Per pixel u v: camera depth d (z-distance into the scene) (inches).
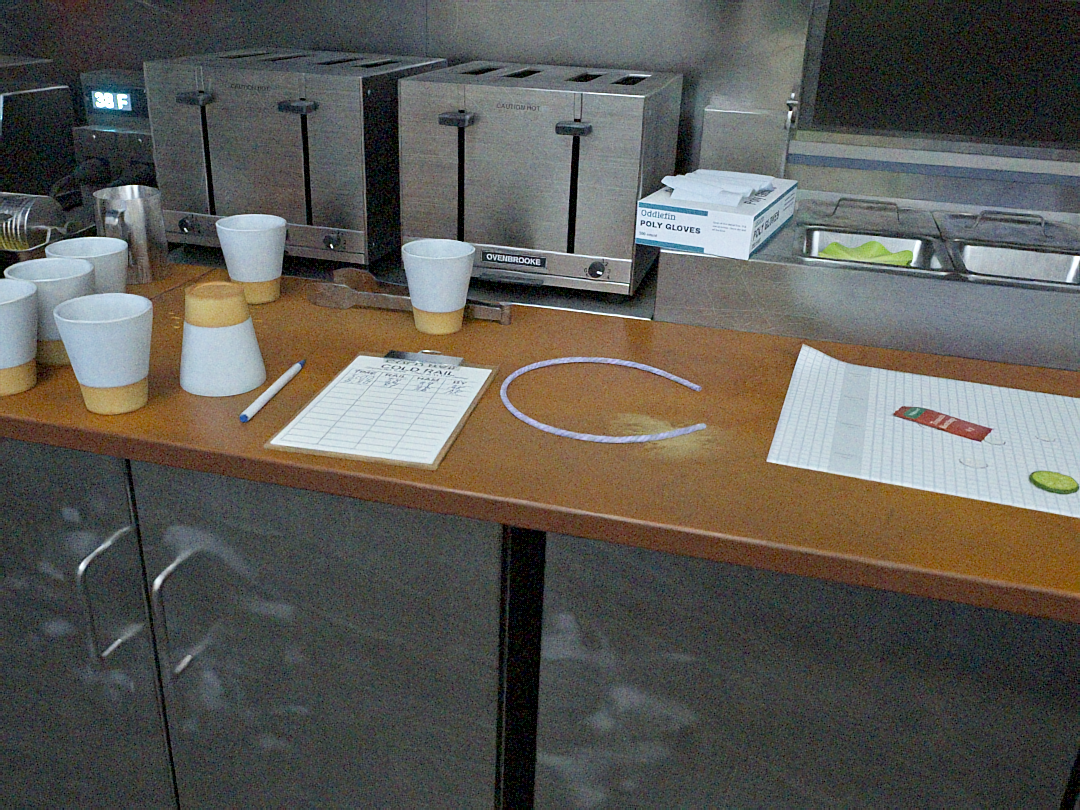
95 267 39.87
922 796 31.75
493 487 30.80
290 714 37.91
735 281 44.44
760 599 30.55
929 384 39.98
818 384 39.54
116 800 42.74
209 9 62.66
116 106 59.10
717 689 32.23
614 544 31.17
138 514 36.02
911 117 50.54
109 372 33.71
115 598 38.01
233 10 62.27
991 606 27.32
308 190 53.78
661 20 55.86
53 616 39.37
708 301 45.12
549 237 47.02
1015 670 29.16
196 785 40.96
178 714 39.59
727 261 44.20
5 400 35.36
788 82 55.34
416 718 36.28
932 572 27.42
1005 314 41.95
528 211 46.80
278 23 61.82
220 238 44.91
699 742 33.25
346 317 44.90
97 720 41.05
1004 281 42.10
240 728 38.96
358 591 34.69
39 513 37.35
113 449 33.56
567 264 47.22
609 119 44.17
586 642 32.90
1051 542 28.99
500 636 34.08
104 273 40.23
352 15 60.39
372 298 45.48
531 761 42.74
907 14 42.59
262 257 45.00
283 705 37.83
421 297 42.38
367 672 36.03
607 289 47.16
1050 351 42.05
